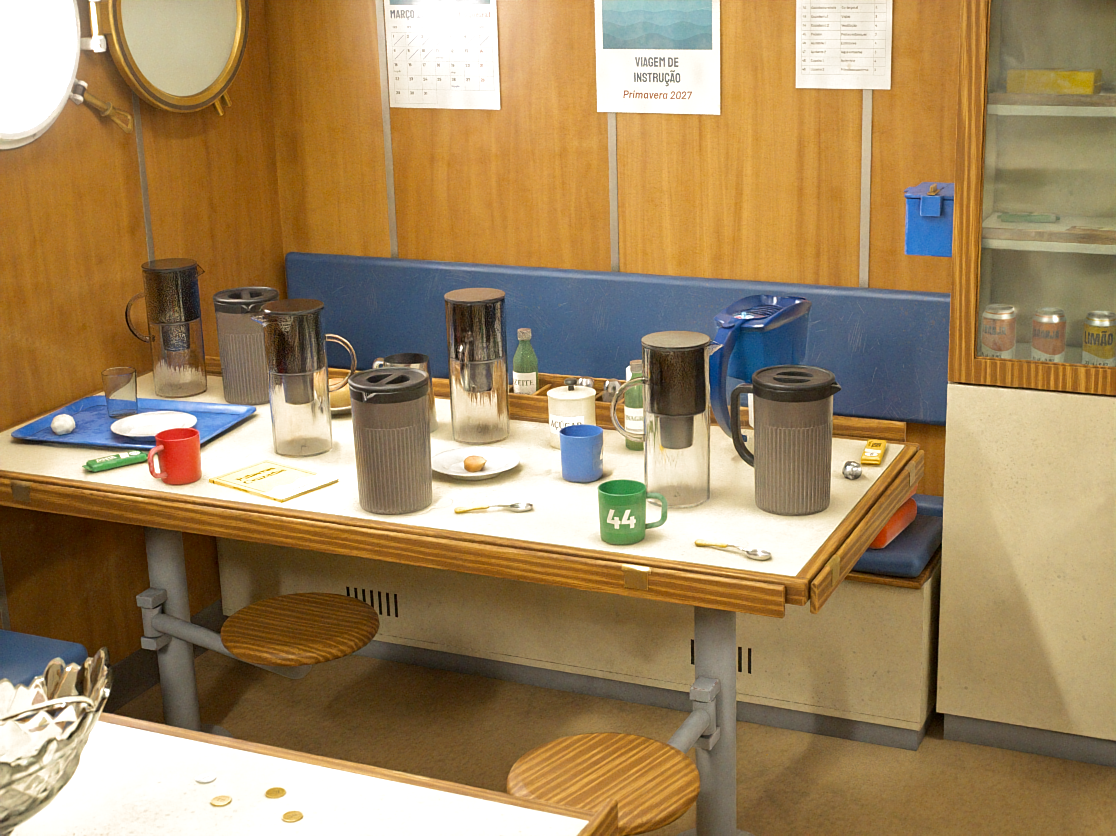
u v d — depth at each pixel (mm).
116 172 3830
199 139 4093
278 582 4249
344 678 4113
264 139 4337
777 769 3621
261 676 4138
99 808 2034
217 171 4170
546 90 4029
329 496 3089
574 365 4144
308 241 4420
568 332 4127
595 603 3885
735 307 3227
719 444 3313
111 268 3845
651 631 3844
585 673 3948
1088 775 3556
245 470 3227
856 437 3330
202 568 4265
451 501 3043
